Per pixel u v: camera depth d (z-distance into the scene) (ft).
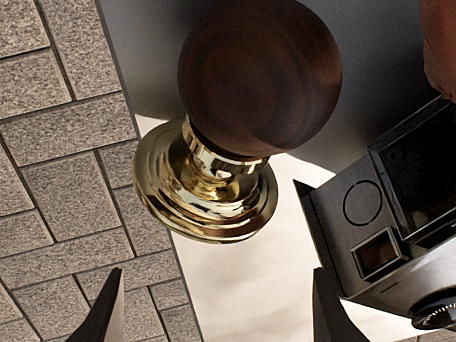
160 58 1.198
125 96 1.255
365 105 1.392
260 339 2.027
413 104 1.420
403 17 1.245
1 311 5.244
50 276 5.052
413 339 7.152
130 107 1.272
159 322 5.852
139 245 5.008
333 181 1.412
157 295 5.530
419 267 1.260
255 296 1.844
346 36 1.249
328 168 1.514
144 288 5.424
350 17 1.219
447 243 1.219
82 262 5.009
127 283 5.318
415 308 1.376
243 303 1.857
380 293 1.300
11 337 5.529
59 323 5.528
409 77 1.360
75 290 5.242
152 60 1.197
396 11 1.231
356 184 1.380
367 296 1.298
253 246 1.672
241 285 1.789
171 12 1.134
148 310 5.662
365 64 1.310
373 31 1.254
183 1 1.123
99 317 0.828
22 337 5.562
